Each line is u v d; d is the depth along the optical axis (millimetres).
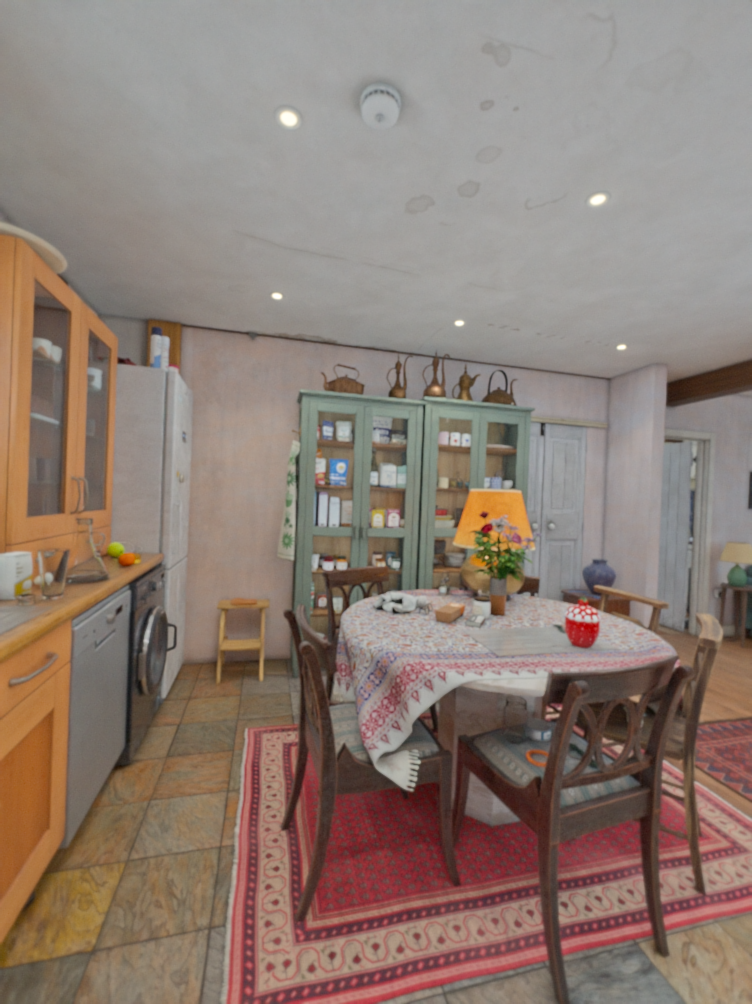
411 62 1208
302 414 3029
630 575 3791
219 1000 1100
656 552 3656
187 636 3228
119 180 1716
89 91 1335
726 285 2333
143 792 1844
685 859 1594
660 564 4842
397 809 1793
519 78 1242
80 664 1466
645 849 1313
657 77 1223
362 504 3146
